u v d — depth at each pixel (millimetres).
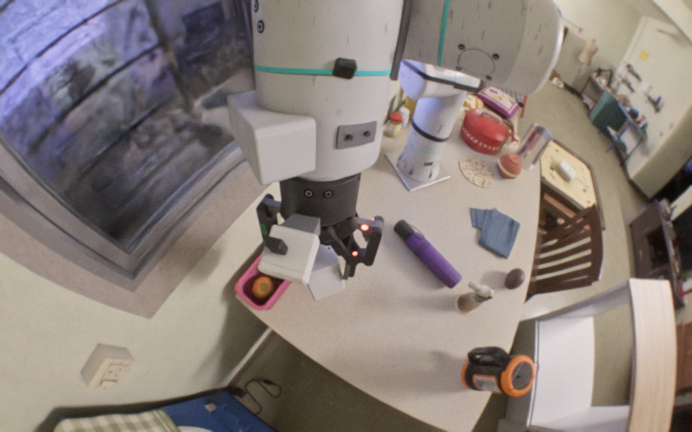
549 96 2934
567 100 3011
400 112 889
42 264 155
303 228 178
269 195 260
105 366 229
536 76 118
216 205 511
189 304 462
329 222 206
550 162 1290
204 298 506
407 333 537
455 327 535
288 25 97
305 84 117
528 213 721
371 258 257
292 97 124
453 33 129
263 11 97
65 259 221
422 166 746
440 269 579
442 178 794
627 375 633
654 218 996
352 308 577
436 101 570
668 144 943
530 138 750
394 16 104
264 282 558
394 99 979
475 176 809
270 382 1008
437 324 544
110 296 288
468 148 899
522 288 574
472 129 837
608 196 1696
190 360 554
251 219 539
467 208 736
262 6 95
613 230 1442
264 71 123
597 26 1874
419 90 487
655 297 317
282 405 969
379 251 662
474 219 707
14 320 91
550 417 580
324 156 148
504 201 751
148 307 376
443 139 644
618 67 2046
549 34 89
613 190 1753
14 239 114
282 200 212
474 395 427
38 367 117
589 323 818
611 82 2250
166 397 496
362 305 581
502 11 99
